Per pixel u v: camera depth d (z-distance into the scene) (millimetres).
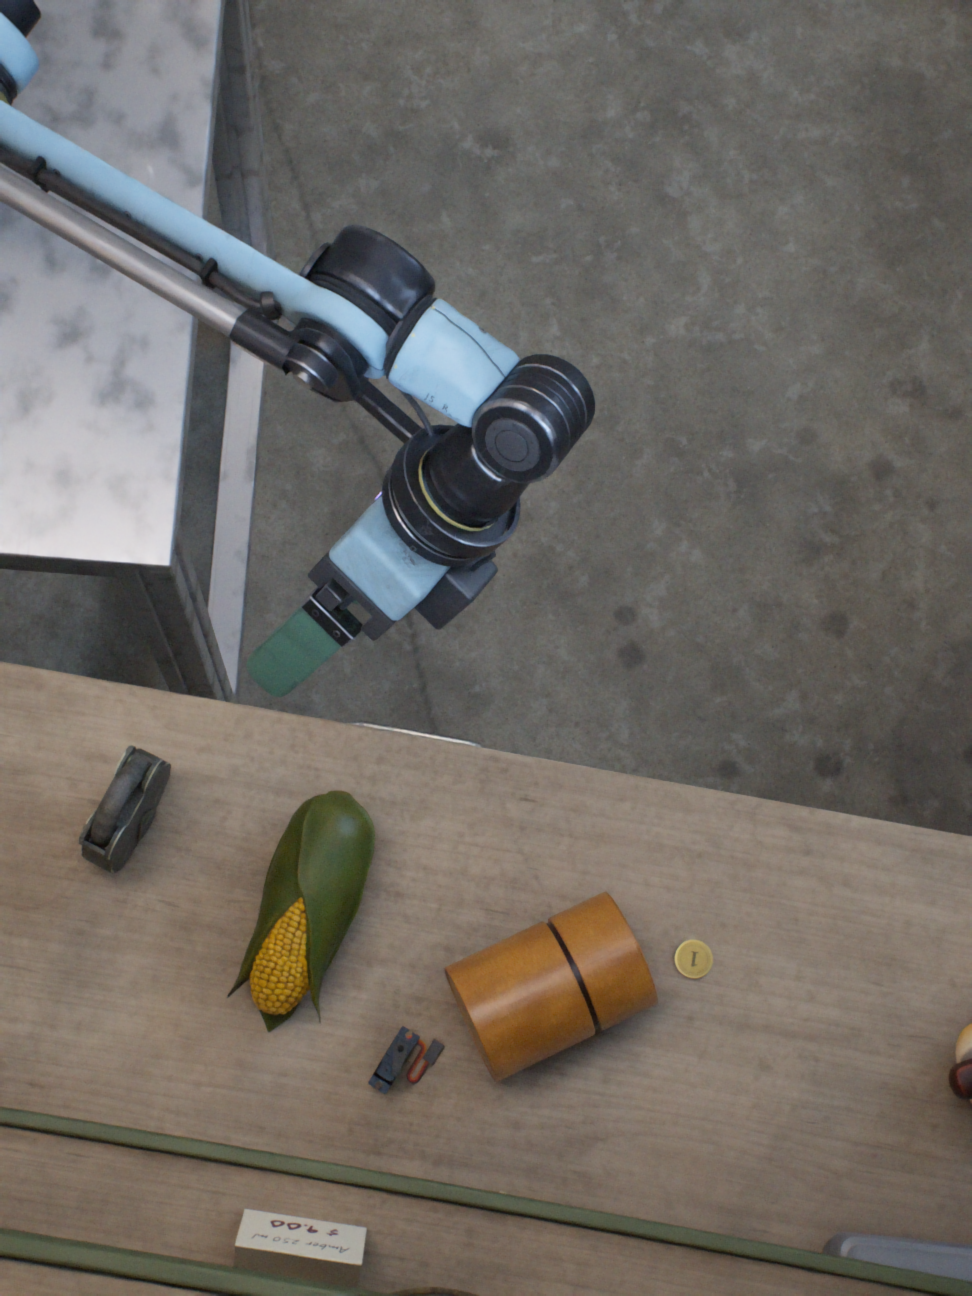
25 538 1564
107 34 1633
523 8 2621
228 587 2341
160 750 1542
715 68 2619
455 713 2468
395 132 2587
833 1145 1514
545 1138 1506
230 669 2325
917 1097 1522
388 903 1530
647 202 2586
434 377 1132
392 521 1190
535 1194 1500
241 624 2335
